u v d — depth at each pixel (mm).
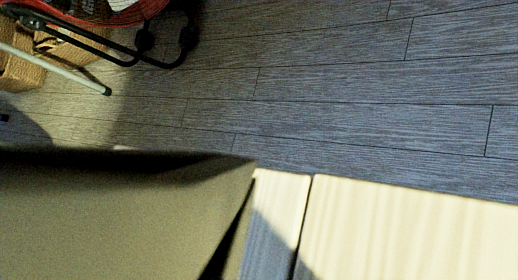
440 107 923
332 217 188
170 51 1578
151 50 1654
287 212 203
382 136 983
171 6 1581
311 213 195
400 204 172
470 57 915
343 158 1028
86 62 1892
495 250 150
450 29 957
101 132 1716
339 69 1102
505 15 900
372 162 981
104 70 1825
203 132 1357
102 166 59
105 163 60
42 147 55
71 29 1238
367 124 1013
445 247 159
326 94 1106
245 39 1350
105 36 1851
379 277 170
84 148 60
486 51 901
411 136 943
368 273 173
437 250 160
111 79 1774
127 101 1664
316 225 192
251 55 1315
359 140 1015
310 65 1164
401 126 962
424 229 165
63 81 2012
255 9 1356
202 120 1375
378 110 1006
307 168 1082
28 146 54
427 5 1004
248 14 1370
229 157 74
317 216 193
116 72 1765
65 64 1921
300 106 1148
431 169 900
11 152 51
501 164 830
